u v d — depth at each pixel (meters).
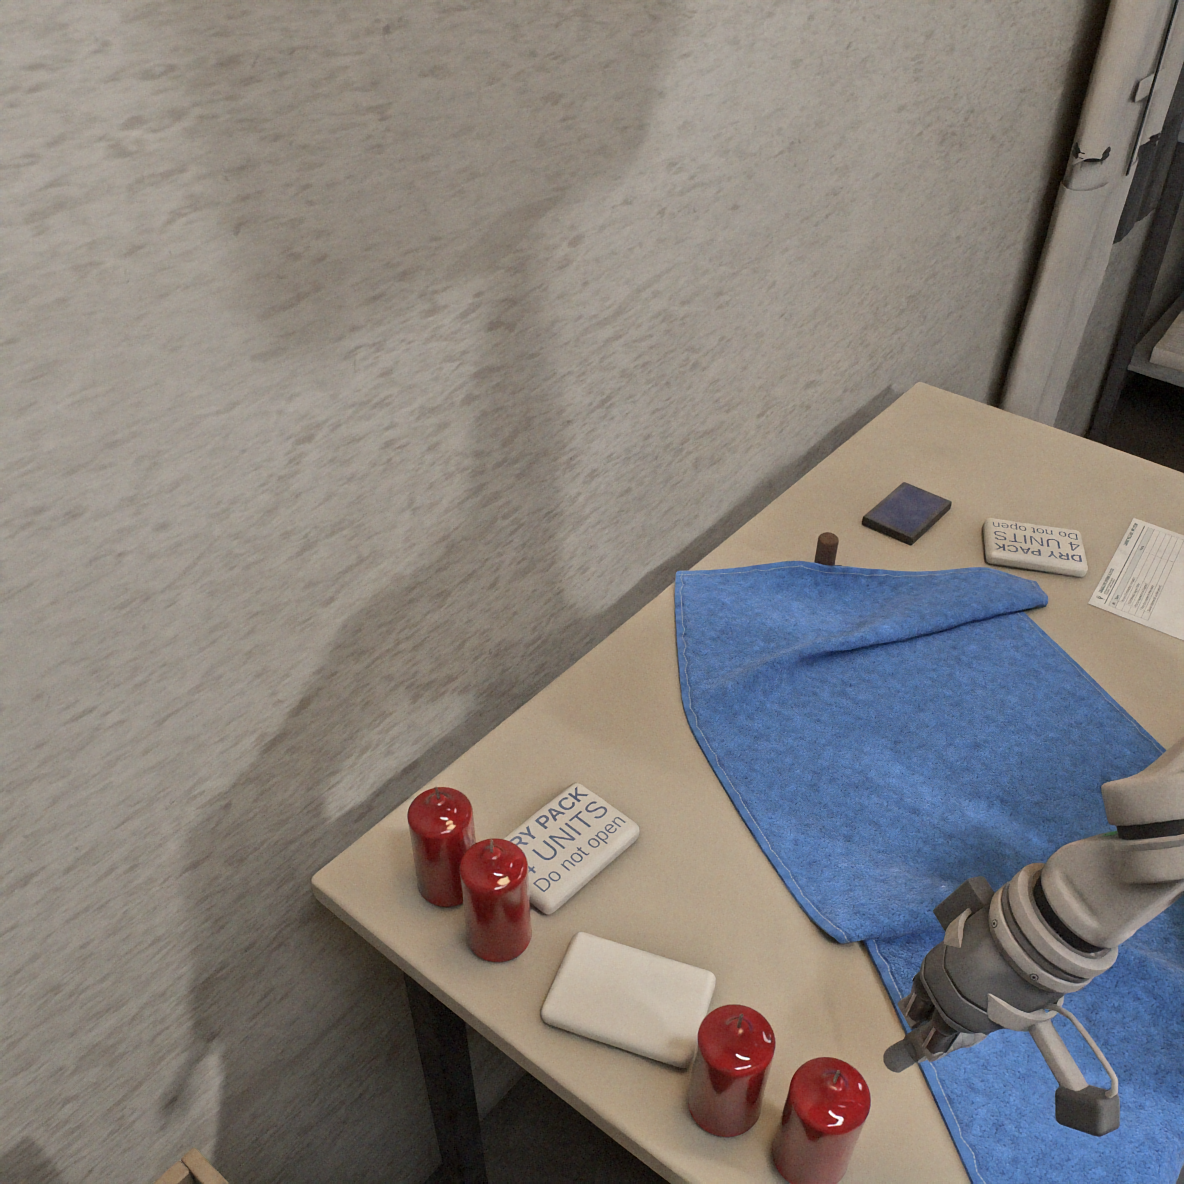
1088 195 1.761
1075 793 0.910
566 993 0.745
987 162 1.545
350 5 0.616
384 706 0.918
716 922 0.814
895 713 0.987
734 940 0.801
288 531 0.749
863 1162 0.668
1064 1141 0.672
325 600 0.807
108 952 0.767
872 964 0.784
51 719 0.650
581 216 0.865
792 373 1.298
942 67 1.295
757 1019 0.653
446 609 0.934
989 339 1.894
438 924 0.809
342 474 0.769
